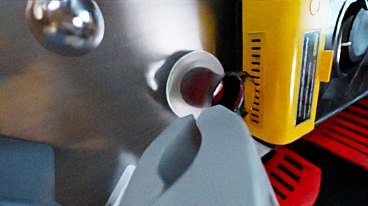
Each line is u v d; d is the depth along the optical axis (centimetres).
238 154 8.0
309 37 23.5
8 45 17.7
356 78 36.7
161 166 10.2
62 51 15.5
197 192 7.4
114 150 25.4
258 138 30.0
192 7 25.7
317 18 23.4
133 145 26.6
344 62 40.5
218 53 29.7
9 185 12.6
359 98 38.6
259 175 7.4
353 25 29.3
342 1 27.9
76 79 21.2
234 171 7.4
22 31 18.0
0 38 17.3
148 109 26.3
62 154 22.4
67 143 22.4
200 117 13.4
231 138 9.1
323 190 124.3
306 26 22.7
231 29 29.7
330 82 31.7
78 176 24.0
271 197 9.0
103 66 22.2
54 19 13.2
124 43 22.6
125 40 22.6
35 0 13.3
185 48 26.7
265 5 22.8
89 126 23.1
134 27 22.7
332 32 28.5
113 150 25.3
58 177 22.8
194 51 25.3
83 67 21.2
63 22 13.4
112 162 25.7
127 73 23.7
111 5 21.0
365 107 113.8
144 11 22.8
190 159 13.1
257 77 26.7
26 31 18.1
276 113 26.1
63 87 20.8
